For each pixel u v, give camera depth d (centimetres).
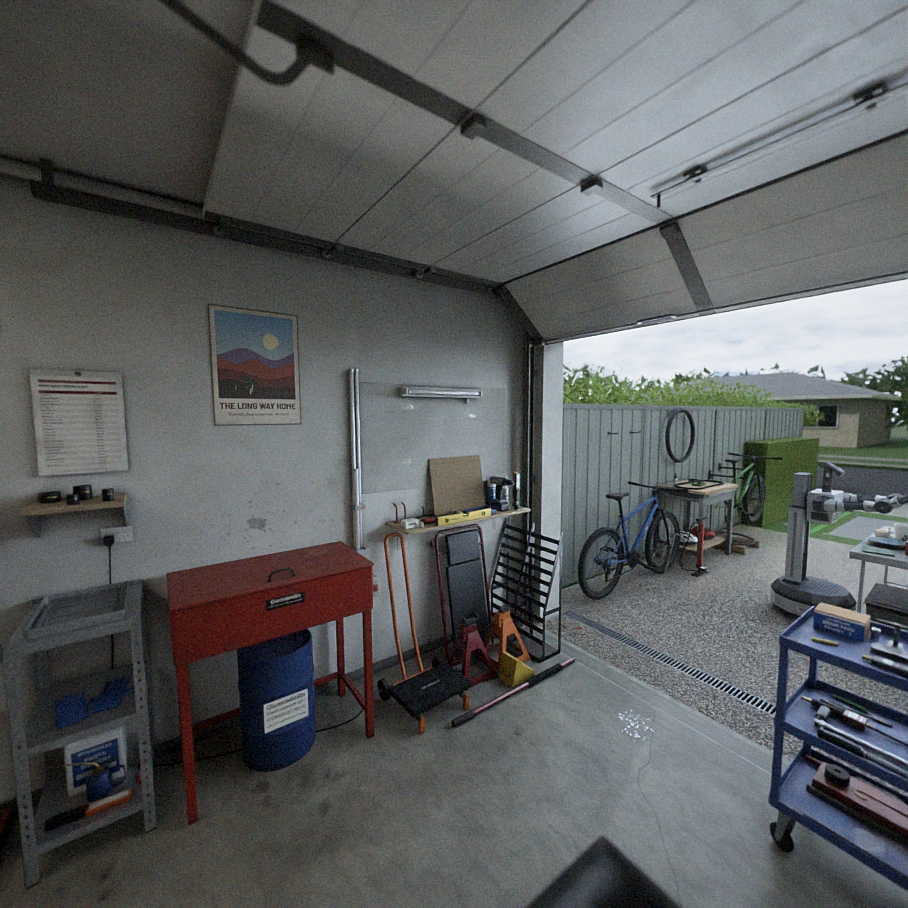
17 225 169.5
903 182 143.8
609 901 79.5
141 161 166.8
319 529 250.4
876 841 147.8
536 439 334.1
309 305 238.2
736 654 298.0
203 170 173.1
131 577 199.1
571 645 310.5
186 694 171.1
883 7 93.0
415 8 93.0
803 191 160.1
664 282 222.7
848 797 159.8
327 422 248.8
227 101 135.1
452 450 303.4
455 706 246.0
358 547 258.7
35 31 110.3
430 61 106.7
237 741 220.2
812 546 539.7
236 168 153.1
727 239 188.6
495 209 183.8
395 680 270.3
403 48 103.1
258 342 223.8
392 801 185.6
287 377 233.6
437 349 290.1
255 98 119.3
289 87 115.3
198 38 112.5
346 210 184.3
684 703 247.8
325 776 198.6
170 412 203.6
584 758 208.4
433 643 304.9
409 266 253.0
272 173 156.2
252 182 162.2
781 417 729.4
